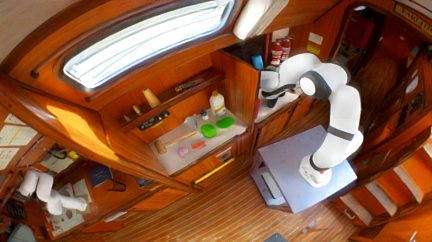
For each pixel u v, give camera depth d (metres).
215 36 0.560
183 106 1.008
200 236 1.379
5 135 0.194
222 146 0.988
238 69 0.703
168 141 1.074
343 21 0.721
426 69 0.678
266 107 1.133
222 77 0.836
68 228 0.722
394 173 0.812
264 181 1.498
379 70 2.572
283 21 0.709
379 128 1.350
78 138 0.313
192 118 1.161
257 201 1.556
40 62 0.175
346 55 1.480
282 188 0.813
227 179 1.728
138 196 0.884
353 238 1.014
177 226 1.454
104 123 0.548
